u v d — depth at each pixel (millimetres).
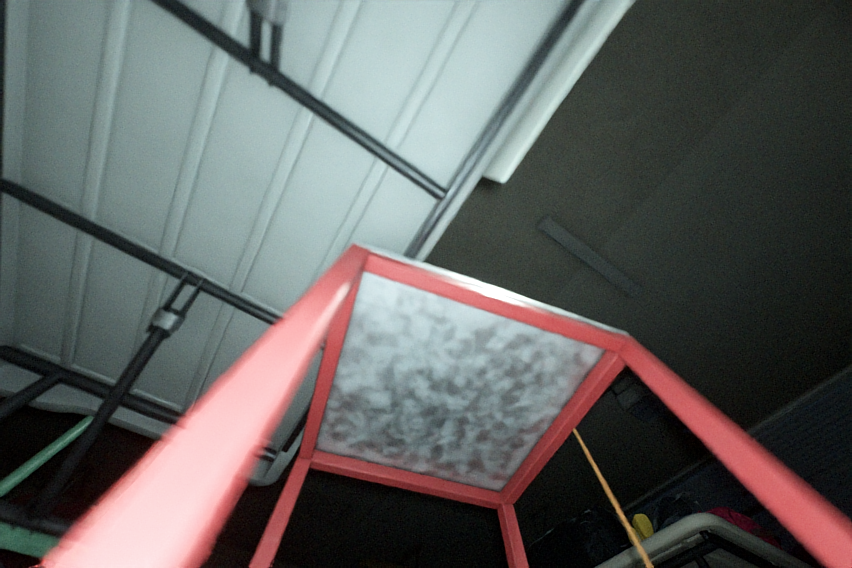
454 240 2522
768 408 3348
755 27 1911
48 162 417
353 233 460
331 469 568
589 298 2756
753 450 274
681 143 2200
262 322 530
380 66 369
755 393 3252
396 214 447
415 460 594
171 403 612
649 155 2235
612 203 2387
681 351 3012
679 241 2520
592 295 2743
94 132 396
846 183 2317
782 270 2631
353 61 367
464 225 2467
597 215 2428
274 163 417
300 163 417
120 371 579
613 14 266
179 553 93
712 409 324
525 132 325
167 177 425
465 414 539
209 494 106
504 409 534
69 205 440
